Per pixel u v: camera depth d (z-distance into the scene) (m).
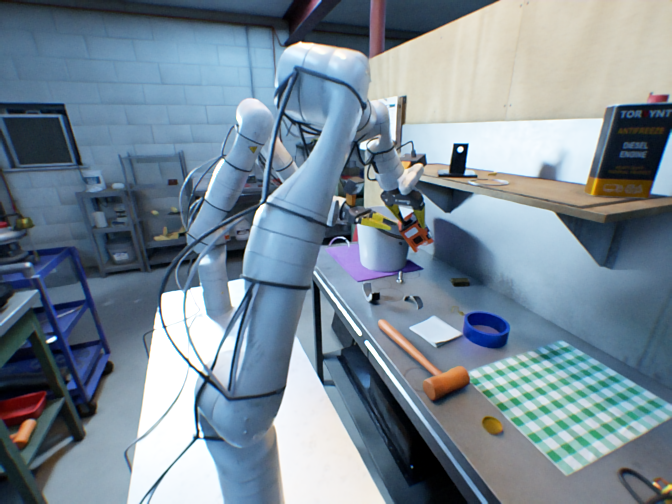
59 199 3.406
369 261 1.399
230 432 0.366
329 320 2.628
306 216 0.367
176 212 3.581
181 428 0.695
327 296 1.473
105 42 3.115
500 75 1.097
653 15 0.711
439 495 1.151
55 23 2.947
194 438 0.431
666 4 0.689
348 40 3.913
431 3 3.231
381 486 1.405
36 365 1.876
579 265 0.918
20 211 3.317
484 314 1.006
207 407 0.384
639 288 0.790
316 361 1.905
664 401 0.727
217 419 0.369
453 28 1.266
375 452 1.346
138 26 3.164
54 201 3.391
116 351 2.294
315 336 1.833
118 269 3.478
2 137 3.128
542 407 0.716
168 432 0.686
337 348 2.292
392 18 3.657
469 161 1.258
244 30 3.492
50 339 1.594
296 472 0.602
